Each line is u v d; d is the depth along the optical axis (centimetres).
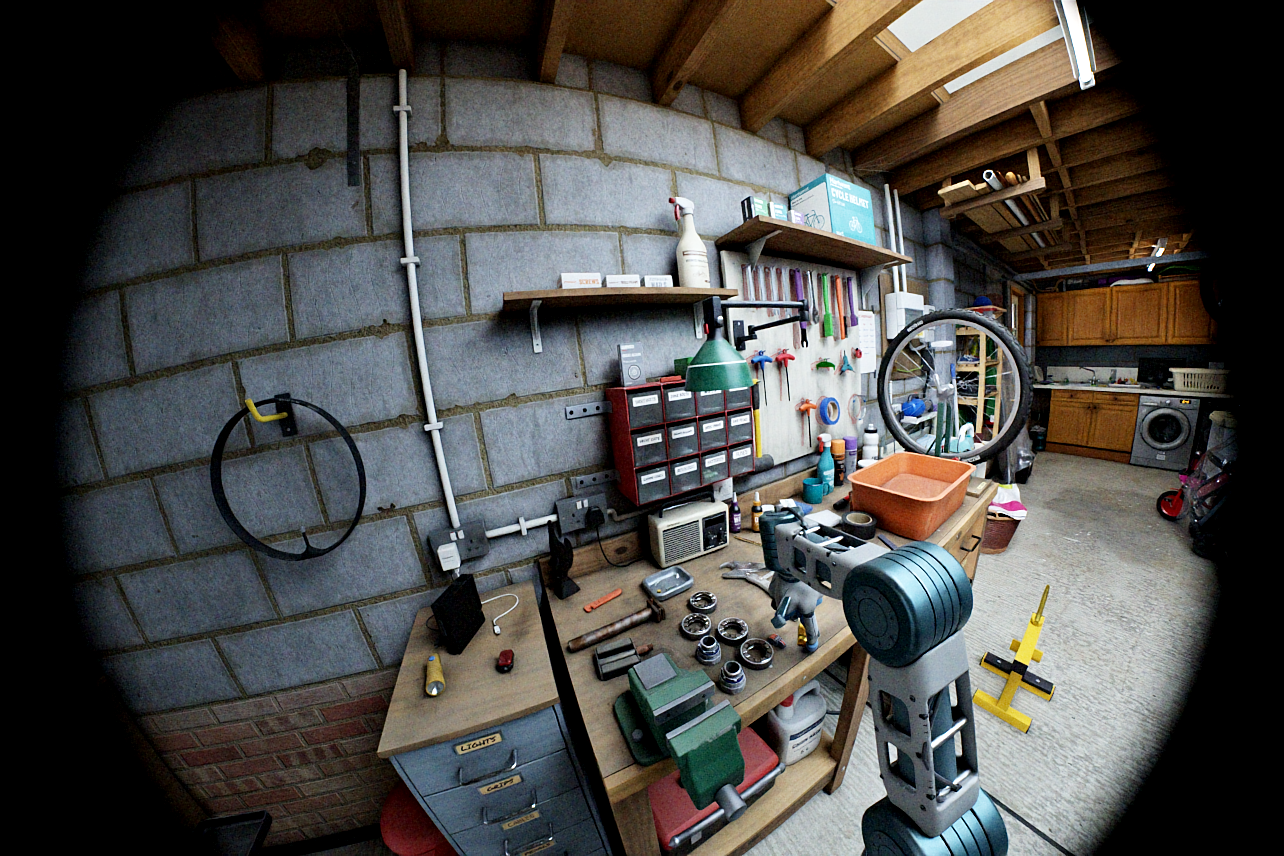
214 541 55.6
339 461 68.6
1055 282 310.2
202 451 53.1
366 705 75.5
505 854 54.2
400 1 44.3
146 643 46.8
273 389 59.8
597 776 107.2
